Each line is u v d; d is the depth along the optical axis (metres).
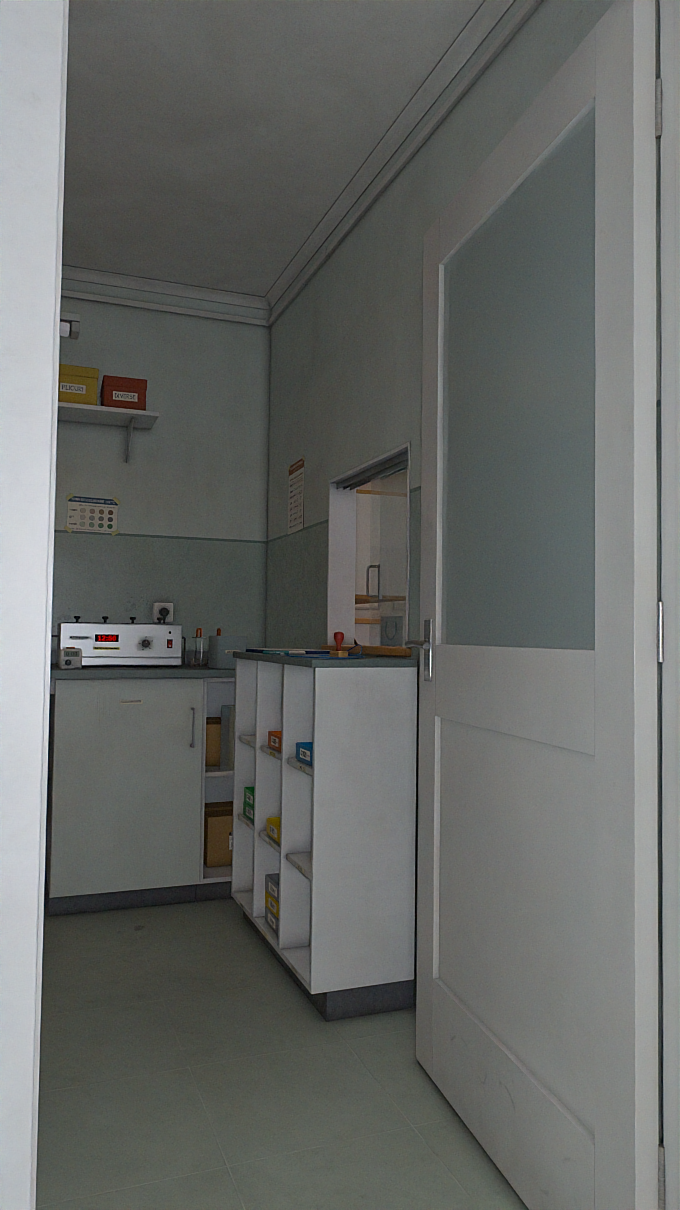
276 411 3.874
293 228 3.290
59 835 3.039
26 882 0.839
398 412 2.614
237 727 3.104
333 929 2.281
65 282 3.683
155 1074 1.986
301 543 3.477
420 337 2.483
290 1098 1.891
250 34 2.229
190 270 3.684
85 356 3.703
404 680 2.382
